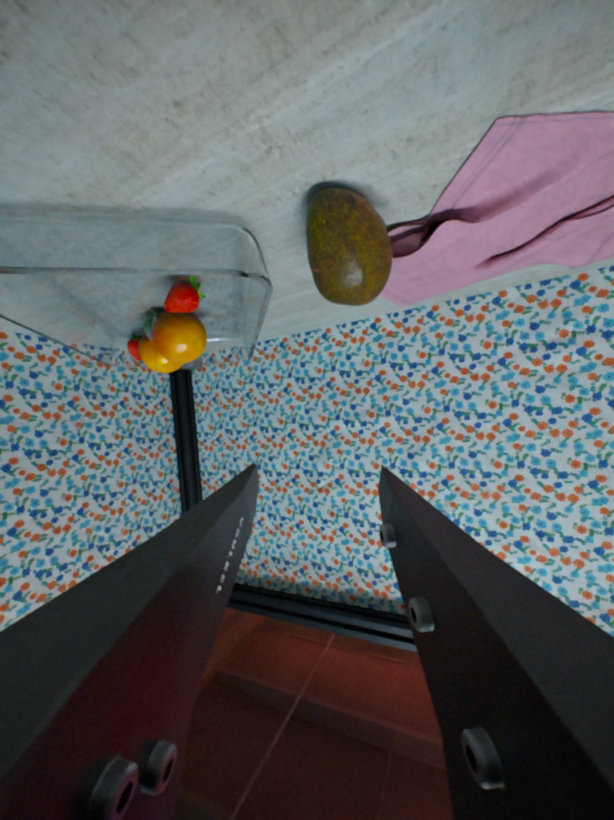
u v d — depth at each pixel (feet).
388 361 1.947
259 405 2.372
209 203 0.826
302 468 2.235
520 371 1.654
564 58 0.545
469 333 1.750
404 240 1.003
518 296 1.646
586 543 1.564
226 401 2.506
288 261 1.173
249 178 0.753
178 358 1.455
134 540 2.204
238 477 0.296
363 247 0.790
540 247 1.101
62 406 1.862
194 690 0.219
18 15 0.428
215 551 0.230
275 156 0.696
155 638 0.166
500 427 1.703
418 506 0.244
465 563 0.183
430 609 0.208
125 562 0.185
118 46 0.472
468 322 1.750
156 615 0.165
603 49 0.536
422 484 1.888
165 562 0.185
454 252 1.128
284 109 0.591
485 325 1.715
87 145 0.630
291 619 2.172
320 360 2.143
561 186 0.871
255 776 9.584
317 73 0.534
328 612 2.052
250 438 2.419
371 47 0.503
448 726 0.194
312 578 2.234
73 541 1.857
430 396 1.850
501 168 0.783
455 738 0.186
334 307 1.732
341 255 0.796
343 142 0.675
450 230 0.987
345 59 0.516
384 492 0.300
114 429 2.138
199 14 0.444
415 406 1.888
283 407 2.282
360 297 0.883
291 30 0.471
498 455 1.712
